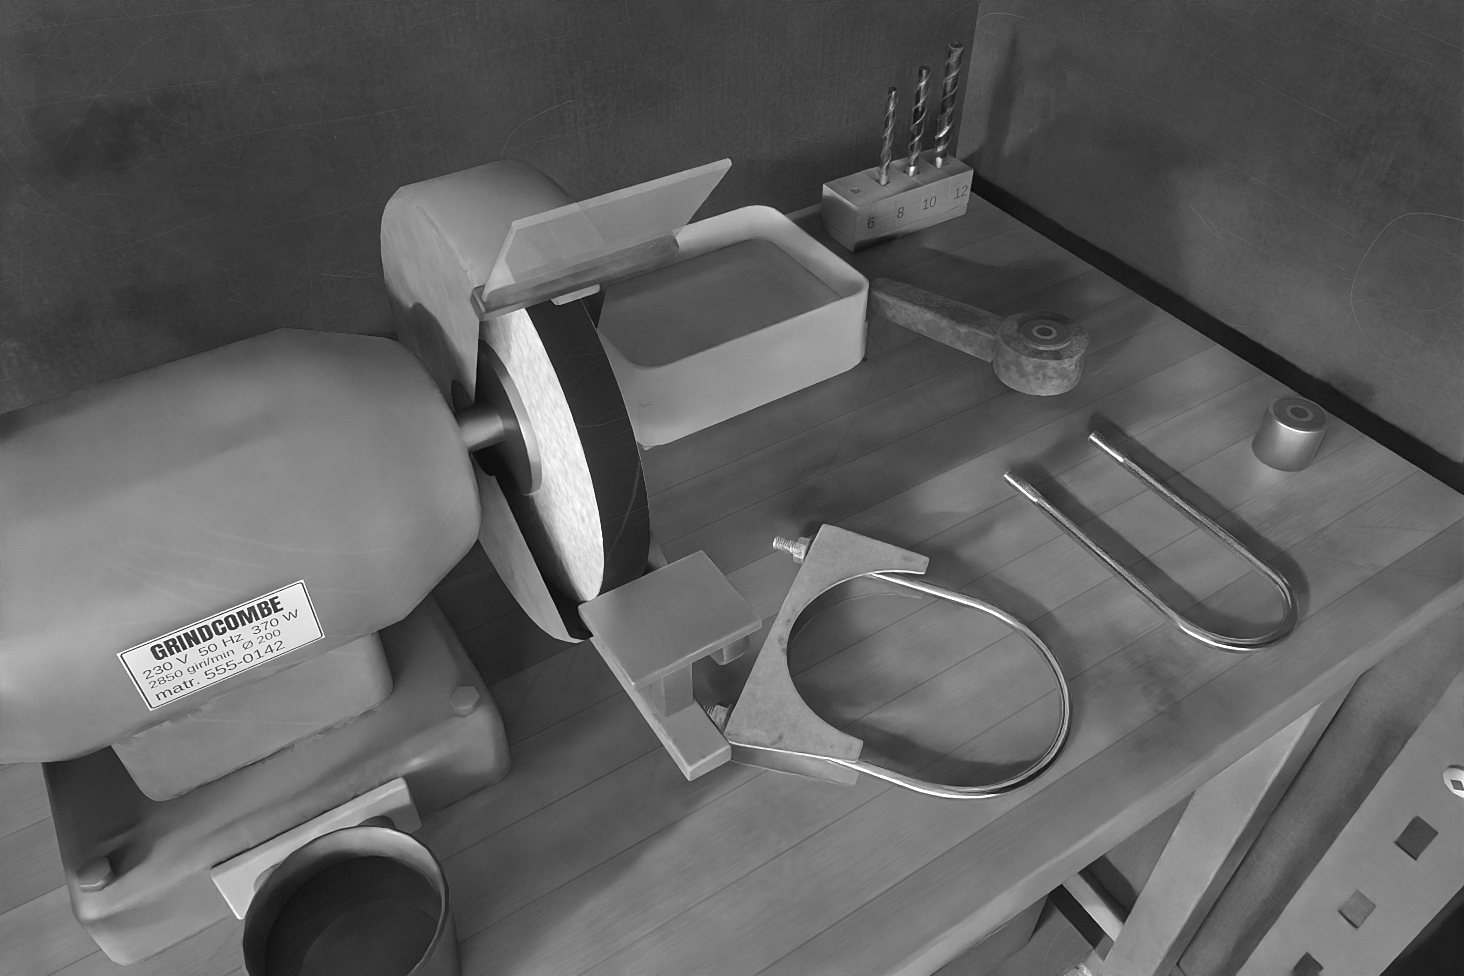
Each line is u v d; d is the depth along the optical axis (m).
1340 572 0.697
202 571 0.425
